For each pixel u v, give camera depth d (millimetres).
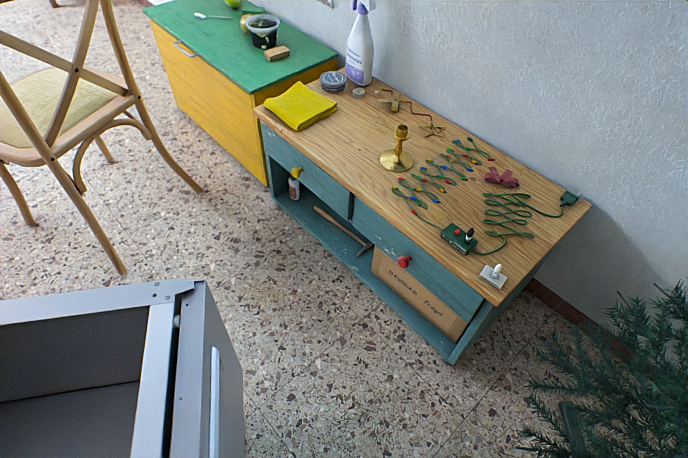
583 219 1092
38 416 957
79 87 1222
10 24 2427
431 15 1119
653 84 823
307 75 1408
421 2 1121
